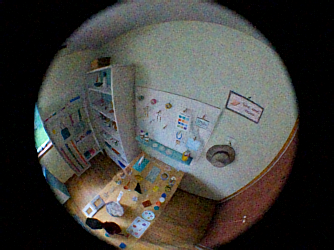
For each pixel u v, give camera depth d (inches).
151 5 7.11
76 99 37.33
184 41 20.14
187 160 37.65
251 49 10.85
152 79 32.00
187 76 26.02
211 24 12.55
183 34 18.73
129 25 17.65
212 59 19.74
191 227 33.23
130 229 16.48
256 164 24.39
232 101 22.36
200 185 47.86
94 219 12.35
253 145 23.29
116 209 23.57
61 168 31.22
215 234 17.77
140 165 47.32
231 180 34.84
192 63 23.20
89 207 17.79
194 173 44.71
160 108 35.28
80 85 39.80
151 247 16.14
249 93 18.40
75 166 44.28
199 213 43.62
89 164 58.20
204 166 39.17
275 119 14.75
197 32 16.53
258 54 10.18
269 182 13.94
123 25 16.44
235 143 27.30
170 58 25.24
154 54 26.60
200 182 46.35
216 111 25.87
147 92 34.67
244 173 29.31
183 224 36.22
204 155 36.40
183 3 5.90
